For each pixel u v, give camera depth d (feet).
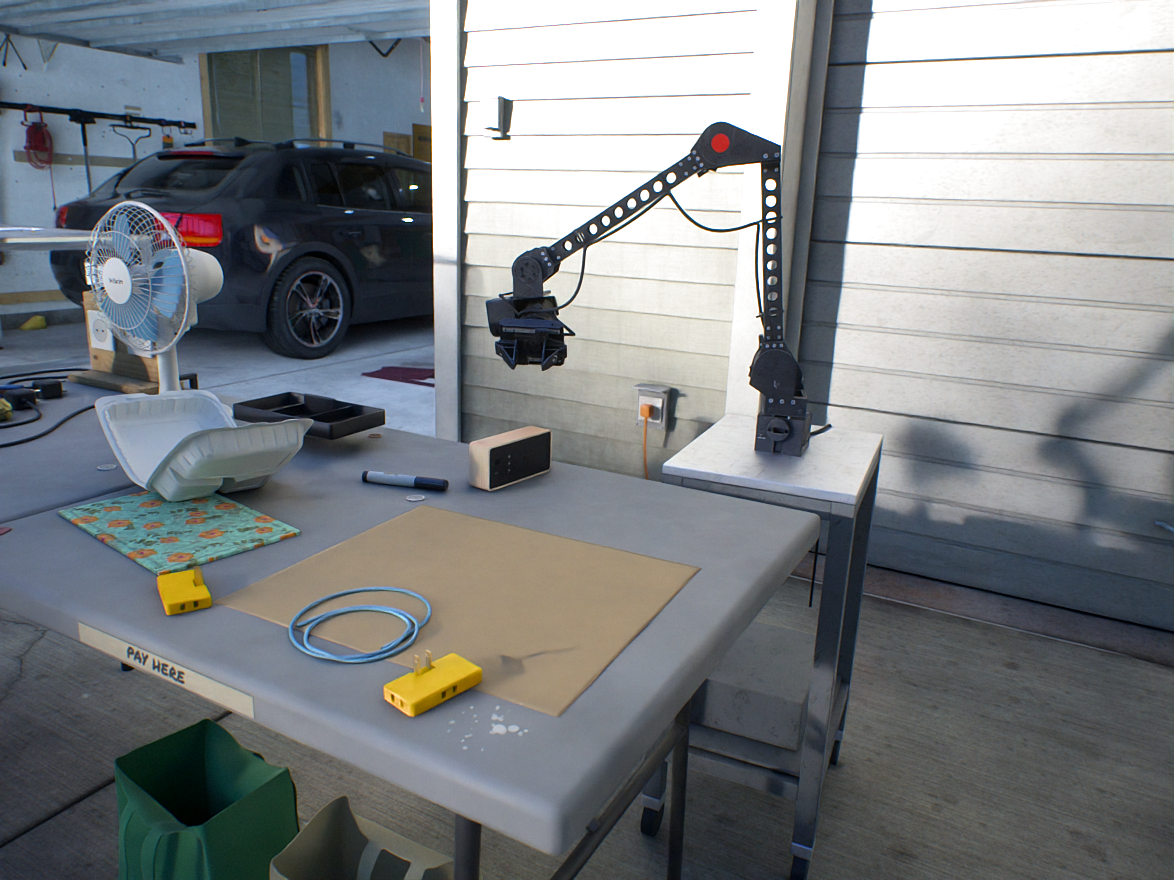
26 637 7.425
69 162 23.488
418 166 23.516
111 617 2.849
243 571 3.227
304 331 20.197
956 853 5.302
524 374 10.375
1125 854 5.345
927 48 8.183
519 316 5.135
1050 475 8.449
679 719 4.331
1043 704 6.968
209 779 4.685
